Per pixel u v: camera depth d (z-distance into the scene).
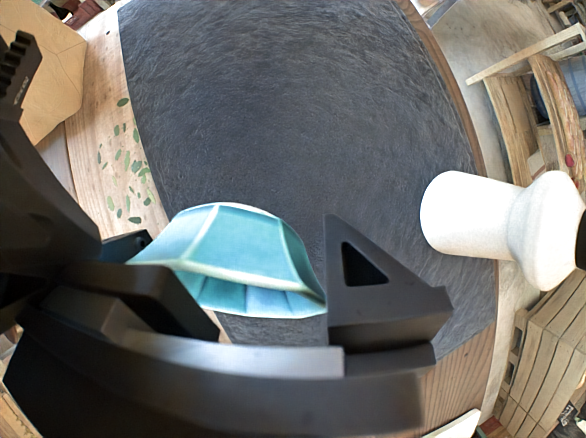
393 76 0.174
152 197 0.183
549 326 0.904
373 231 0.191
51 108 0.130
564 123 0.545
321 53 0.169
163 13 0.154
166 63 0.164
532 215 0.073
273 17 0.163
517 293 1.248
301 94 0.175
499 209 0.105
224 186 0.181
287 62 0.169
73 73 0.142
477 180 0.133
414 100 0.178
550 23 0.910
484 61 1.012
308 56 0.169
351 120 0.179
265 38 0.166
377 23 0.166
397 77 0.175
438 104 0.179
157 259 0.062
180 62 0.164
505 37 0.977
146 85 0.165
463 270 0.201
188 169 0.178
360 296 0.055
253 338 0.199
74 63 0.139
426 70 0.174
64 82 0.131
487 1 0.923
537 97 0.860
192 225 0.076
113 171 0.178
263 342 0.200
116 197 0.182
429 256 0.197
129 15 0.150
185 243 0.066
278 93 0.174
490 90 0.889
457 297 0.205
